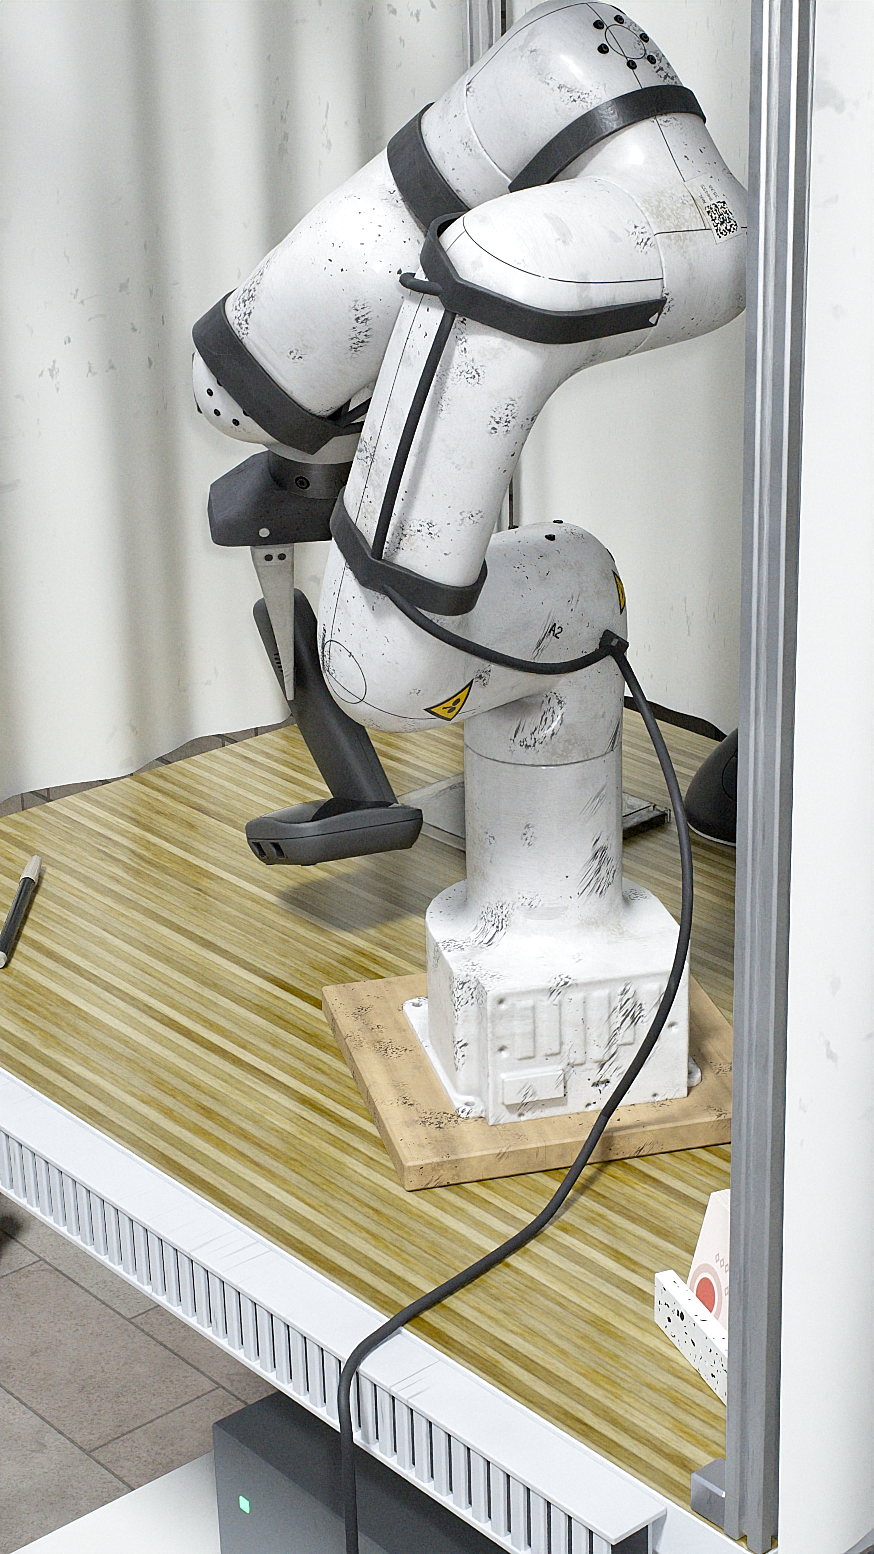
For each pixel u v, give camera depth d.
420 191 1.247
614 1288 1.239
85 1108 1.407
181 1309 1.309
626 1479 1.114
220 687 1.892
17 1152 1.398
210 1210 1.319
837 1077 0.979
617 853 1.368
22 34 1.648
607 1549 1.087
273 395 1.315
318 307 1.269
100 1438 2.449
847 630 0.916
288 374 1.306
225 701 1.897
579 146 1.183
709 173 1.187
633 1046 1.349
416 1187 1.321
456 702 1.256
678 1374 1.175
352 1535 1.190
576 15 1.195
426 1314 1.223
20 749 1.800
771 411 0.893
